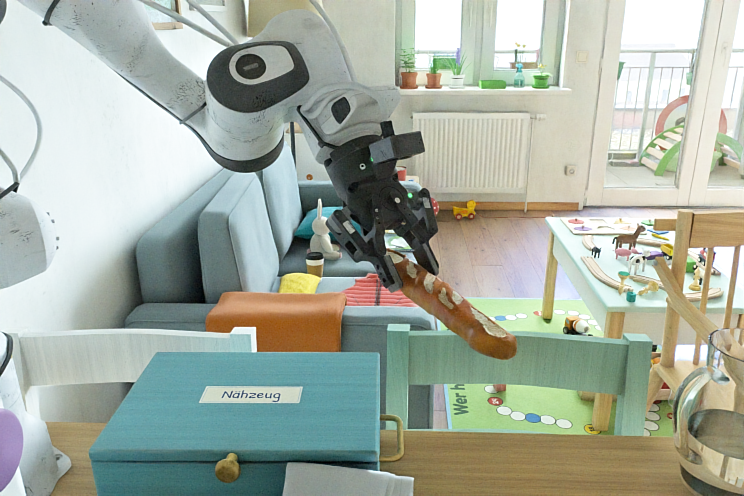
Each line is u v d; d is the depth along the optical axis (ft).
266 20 9.156
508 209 14.896
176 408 2.372
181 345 3.225
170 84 2.521
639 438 2.930
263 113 2.215
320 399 2.422
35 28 4.194
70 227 4.661
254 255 6.090
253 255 6.043
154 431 2.240
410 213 2.288
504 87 13.680
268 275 6.579
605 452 2.837
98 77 5.065
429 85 13.839
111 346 3.256
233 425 2.270
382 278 2.191
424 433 2.977
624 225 8.596
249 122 2.236
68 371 3.288
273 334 5.135
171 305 5.476
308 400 2.416
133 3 2.351
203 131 2.519
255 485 2.182
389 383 3.240
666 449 2.854
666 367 4.693
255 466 2.153
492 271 11.285
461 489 2.620
